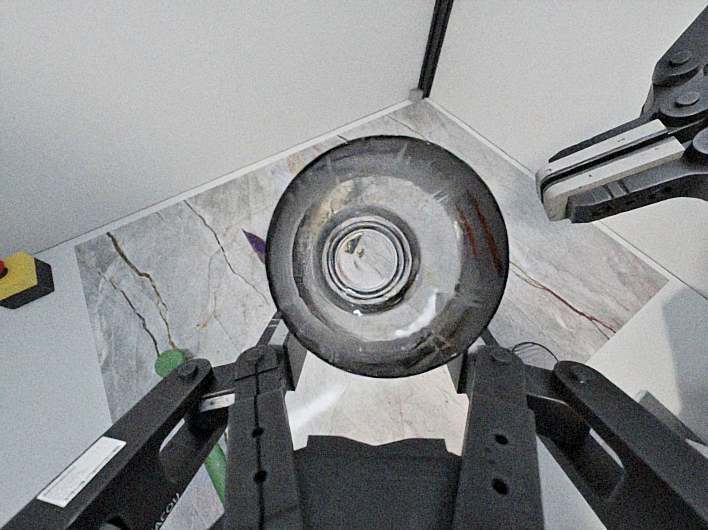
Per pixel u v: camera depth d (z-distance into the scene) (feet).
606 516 0.197
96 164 1.574
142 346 1.462
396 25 1.971
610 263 1.721
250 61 1.624
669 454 0.171
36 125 1.318
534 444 0.165
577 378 0.227
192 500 1.156
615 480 0.214
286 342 0.298
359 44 1.921
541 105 1.842
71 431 1.282
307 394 1.354
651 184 0.299
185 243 1.779
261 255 1.528
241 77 1.660
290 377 0.316
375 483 0.168
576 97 1.663
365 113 2.421
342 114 2.288
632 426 0.189
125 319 1.533
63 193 1.589
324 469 0.176
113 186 1.711
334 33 1.773
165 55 1.392
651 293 1.623
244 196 1.975
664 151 0.292
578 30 1.510
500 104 2.067
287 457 0.166
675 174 0.290
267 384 0.241
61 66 1.224
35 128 1.324
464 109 2.344
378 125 2.374
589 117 1.659
